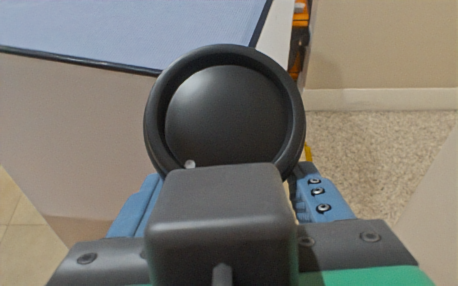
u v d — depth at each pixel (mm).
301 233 91
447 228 554
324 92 1811
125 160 731
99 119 654
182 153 141
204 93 144
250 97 145
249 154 141
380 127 1810
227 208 66
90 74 574
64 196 930
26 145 789
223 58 151
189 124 142
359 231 89
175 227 63
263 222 62
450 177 545
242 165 86
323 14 1511
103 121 655
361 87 1795
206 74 148
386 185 1601
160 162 137
